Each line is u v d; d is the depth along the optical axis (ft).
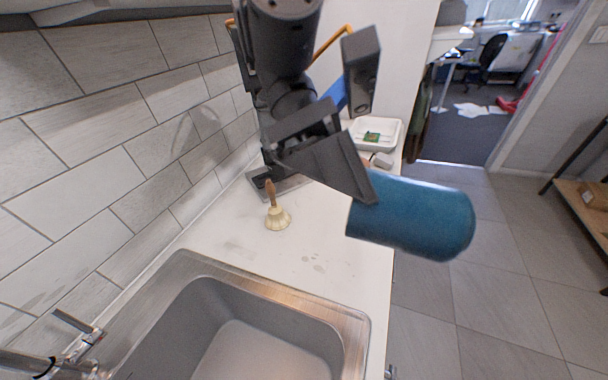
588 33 4.417
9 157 1.066
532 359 3.374
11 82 1.031
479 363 3.395
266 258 1.825
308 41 0.606
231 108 2.471
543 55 10.965
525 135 5.917
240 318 2.192
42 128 1.150
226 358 1.988
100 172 1.424
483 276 4.414
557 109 5.336
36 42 1.078
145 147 1.662
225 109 2.386
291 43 0.583
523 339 3.572
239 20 0.711
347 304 1.487
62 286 1.348
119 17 1.388
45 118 1.154
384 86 3.312
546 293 4.068
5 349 0.976
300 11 0.525
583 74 4.804
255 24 0.568
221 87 2.272
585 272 4.291
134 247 1.725
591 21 4.274
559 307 3.875
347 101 0.798
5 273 1.122
